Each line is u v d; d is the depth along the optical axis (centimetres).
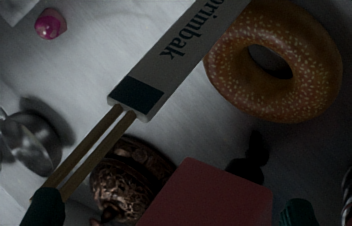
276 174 52.7
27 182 90.8
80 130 68.2
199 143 56.2
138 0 46.7
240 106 43.2
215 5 33.7
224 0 33.9
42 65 62.5
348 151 45.3
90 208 83.5
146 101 29.1
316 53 36.5
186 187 45.1
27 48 61.8
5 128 73.1
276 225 58.8
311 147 47.4
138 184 60.2
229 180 45.1
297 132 47.1
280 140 49.0
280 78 43.0
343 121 43.3
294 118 41.0
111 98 29.3
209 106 51.2
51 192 16.9
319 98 38.5
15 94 71.2
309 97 38.7
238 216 42.8
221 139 53.7
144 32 49.1
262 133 49.7
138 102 29.1
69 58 58.5
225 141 53.5
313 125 45.5
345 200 45.2
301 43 36.3
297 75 38.1
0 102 75.4
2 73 69.2
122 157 62.3
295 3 38.2
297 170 50.6
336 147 45.7
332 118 43.7
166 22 46.7
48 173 72.5
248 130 50.5
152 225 43.0
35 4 55.2
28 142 75.3
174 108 54.4
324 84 37.6
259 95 42.0
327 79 37.4
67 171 26.9
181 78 30.4
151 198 60.7
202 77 49.0
